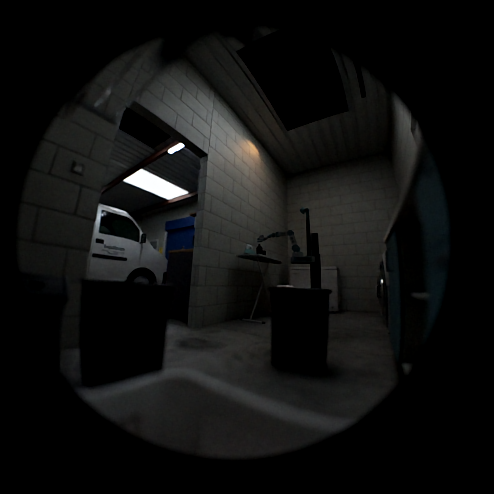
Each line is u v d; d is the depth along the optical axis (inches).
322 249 164.44
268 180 156.57
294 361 44.15
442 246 14.35
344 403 28.45
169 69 77.13
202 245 87.63
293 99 108.69
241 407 15.33
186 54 83.94
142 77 65.76
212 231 94.21
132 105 65.39
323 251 163.64
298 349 44.30
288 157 168.13
